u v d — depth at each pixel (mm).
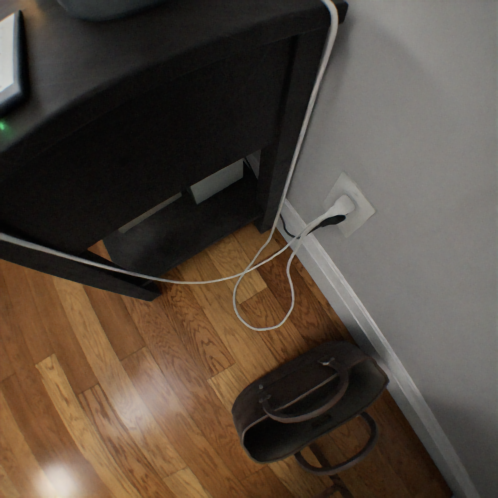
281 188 505
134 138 210
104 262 400
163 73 153
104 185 236
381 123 253
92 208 252
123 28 152
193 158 285
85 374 605
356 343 652
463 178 201
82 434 559
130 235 558
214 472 552
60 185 199
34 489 489
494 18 103
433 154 217
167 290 675
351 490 541
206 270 692
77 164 194
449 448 456
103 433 565
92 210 254
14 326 625
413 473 550
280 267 700
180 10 158
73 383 596
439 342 352
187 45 146
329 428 405
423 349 404
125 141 207
